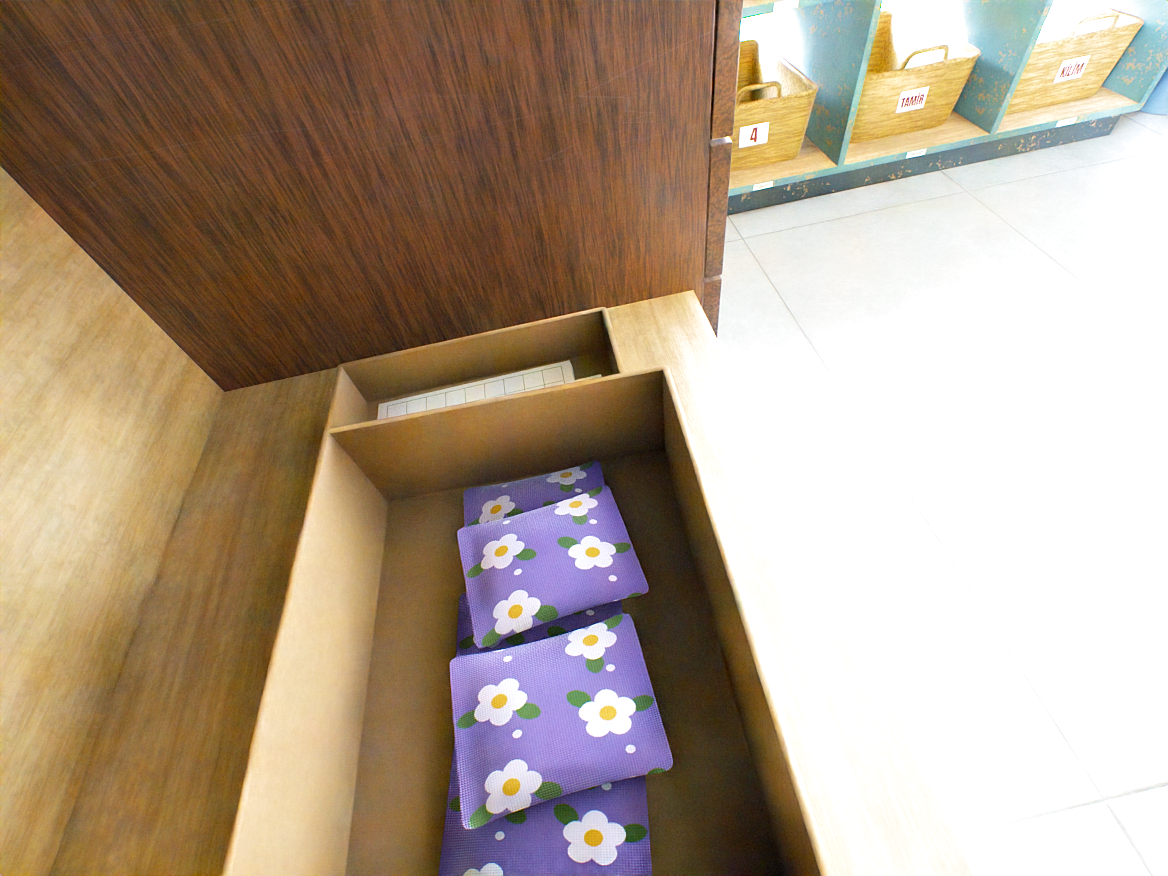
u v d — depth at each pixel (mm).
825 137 1345
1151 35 1268
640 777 256
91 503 346
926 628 732
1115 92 1374
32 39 289
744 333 1137
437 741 289
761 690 212
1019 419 918
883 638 732
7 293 320
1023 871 568
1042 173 1358
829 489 883
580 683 254
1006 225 1247
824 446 936
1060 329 1031
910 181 1412
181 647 346
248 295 430
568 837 235
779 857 240
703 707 283
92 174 345
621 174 407
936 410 952
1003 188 1339
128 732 316
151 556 383
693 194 430
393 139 361
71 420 344
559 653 267
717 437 395
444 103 350
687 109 379
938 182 1392
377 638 329
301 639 261
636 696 260
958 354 1025
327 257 417
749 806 254
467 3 312
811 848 179
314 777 251
